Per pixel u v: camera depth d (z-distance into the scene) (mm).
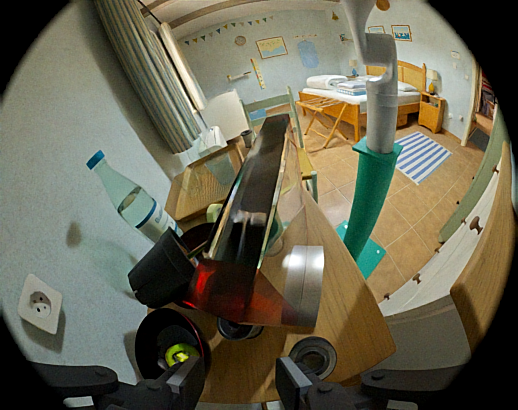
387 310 269
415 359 82
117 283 247
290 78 2950
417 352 85
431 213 714
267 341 184
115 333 173
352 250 714
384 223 893
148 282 181
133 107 505
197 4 938
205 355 140
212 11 1181
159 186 584
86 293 162
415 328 112
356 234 615
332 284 211
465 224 228
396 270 660
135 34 274
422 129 1317
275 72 2819
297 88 3138
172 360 143
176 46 1179
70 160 199
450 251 207
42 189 122
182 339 202
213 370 165
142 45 328
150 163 563
